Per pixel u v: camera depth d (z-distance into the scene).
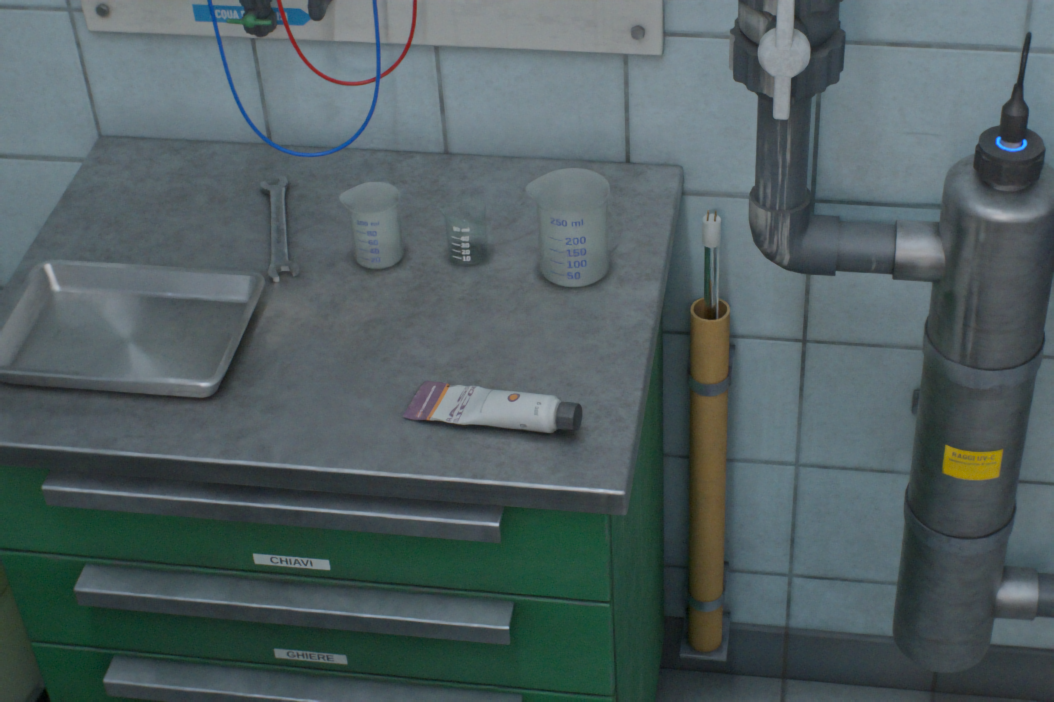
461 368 1.668
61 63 1.952
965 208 1.648
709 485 2.119
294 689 1.800
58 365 1.687
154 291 1.765
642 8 1.791
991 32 1.767
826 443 2.147
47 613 1.813
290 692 1.797
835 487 2.191
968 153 1.859
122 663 1.833
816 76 1.582
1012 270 1.666
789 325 2.039
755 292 2.016
